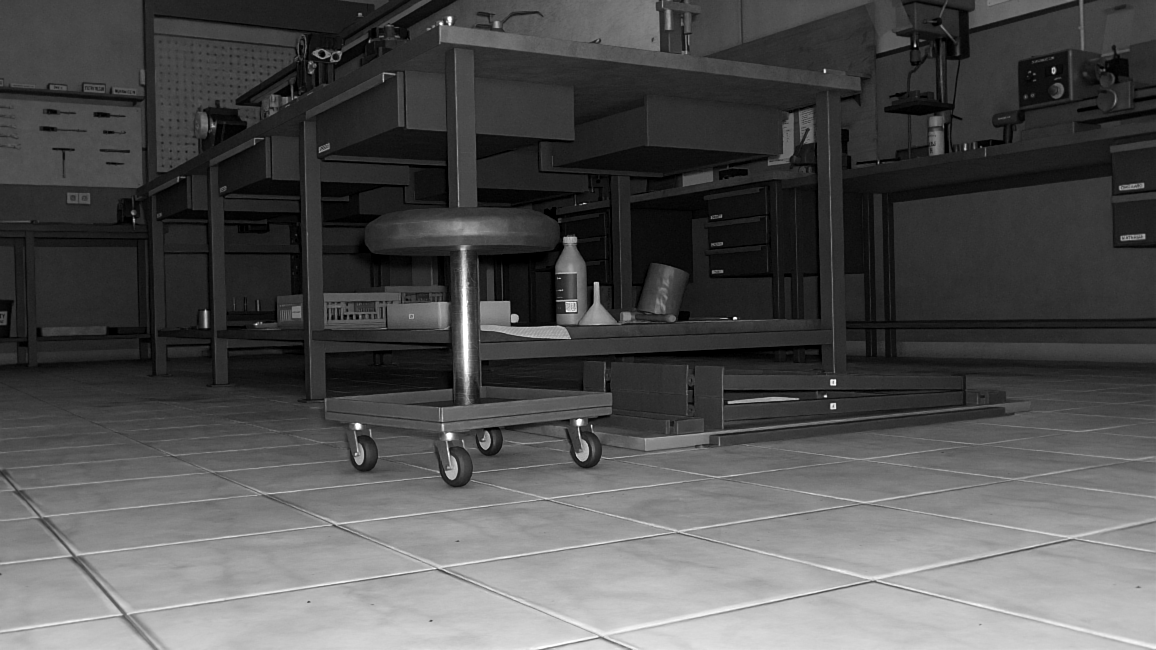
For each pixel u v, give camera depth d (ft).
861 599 3.212
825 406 7.662
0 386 15.818
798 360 17.300
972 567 3.563
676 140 10.589
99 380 16.902
